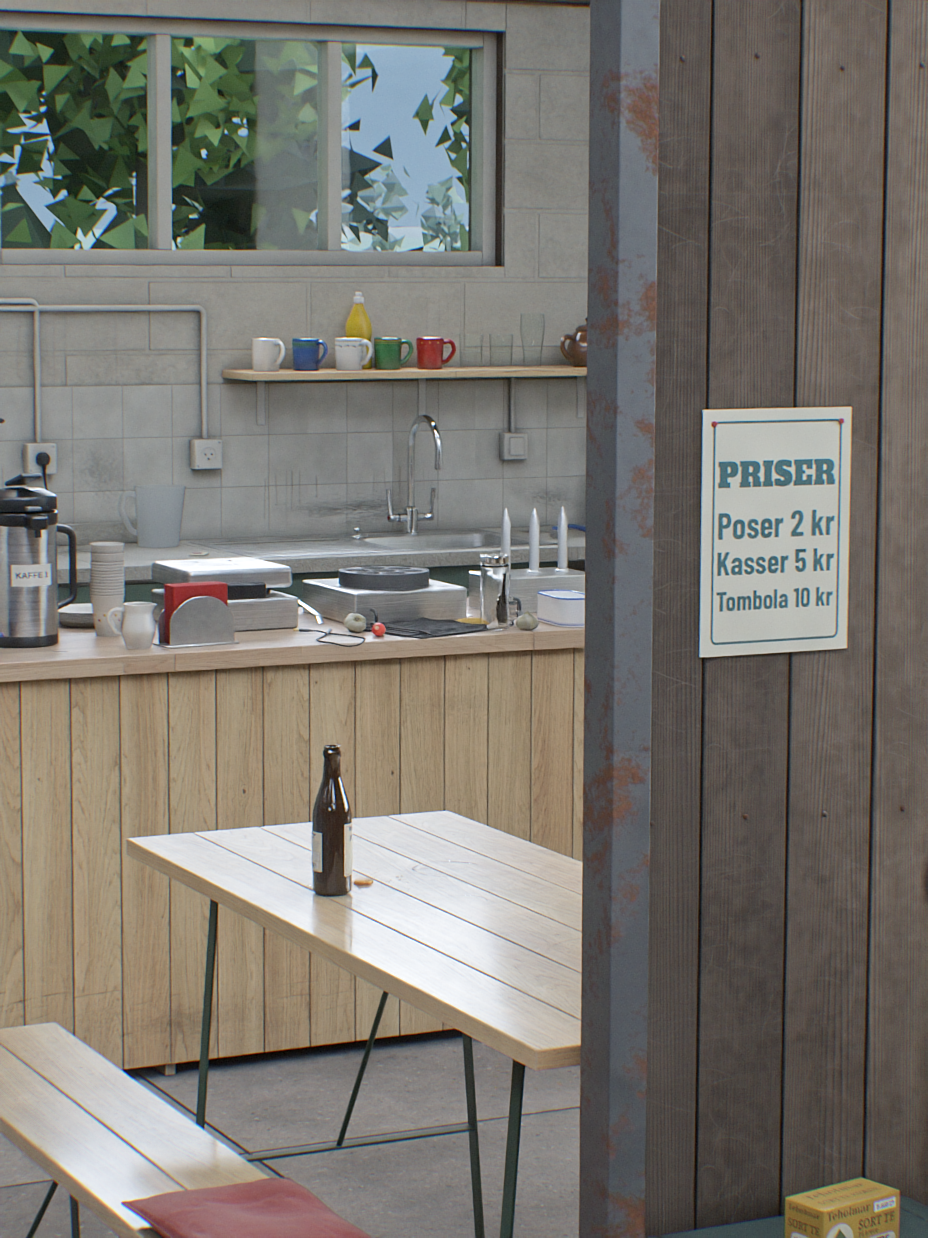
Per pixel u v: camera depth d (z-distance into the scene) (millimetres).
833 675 3663
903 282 3643
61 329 8372
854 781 3694
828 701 3664
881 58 3594
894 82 3605
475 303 8939
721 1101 3658
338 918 4367
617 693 3522
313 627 6588
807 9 3540
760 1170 3696
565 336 8923
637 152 3453
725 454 3553
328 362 8748
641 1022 3589
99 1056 4729
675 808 3580
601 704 3547
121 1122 4369
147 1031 6248
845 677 3671
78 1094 4514
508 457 8995
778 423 3581
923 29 3615
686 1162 3644
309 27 8666
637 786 3549
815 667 3649
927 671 3724
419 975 4022
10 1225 5322
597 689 3554
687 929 3607
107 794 6149
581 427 9140
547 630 6554
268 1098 6133
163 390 8519
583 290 9098
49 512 6220
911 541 3691
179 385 8539
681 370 3516
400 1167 5672
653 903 3581
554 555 8447
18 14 8276
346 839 4513
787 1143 3710
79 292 8383
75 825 6125
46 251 8388
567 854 6655
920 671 3719
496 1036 3744
